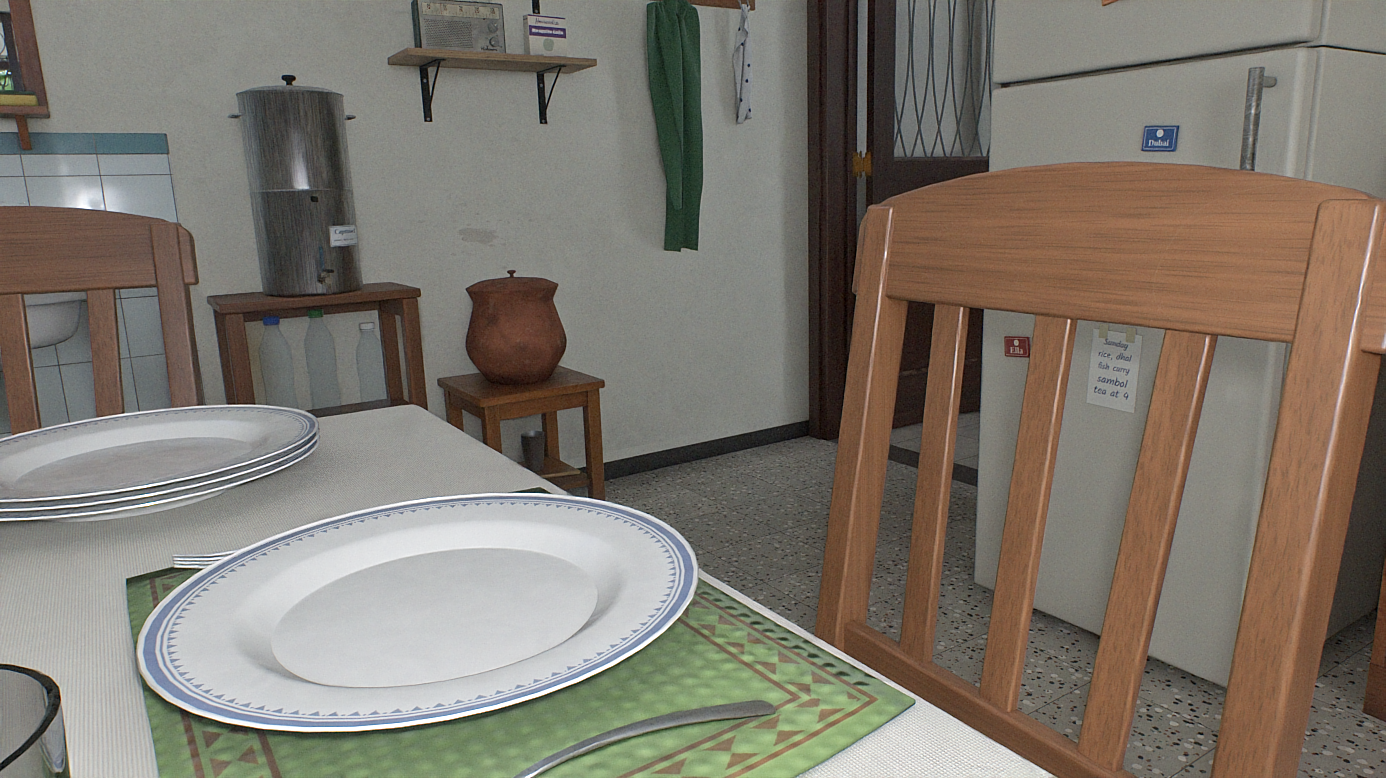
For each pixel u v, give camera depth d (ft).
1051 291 2.066
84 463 2.291
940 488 2.372
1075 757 2.004
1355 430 1.590
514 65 8.535
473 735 1.159
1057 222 2.056
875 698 1.213
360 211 8.332
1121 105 5.440
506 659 1.309
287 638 1.394
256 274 7.937
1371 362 1.579
